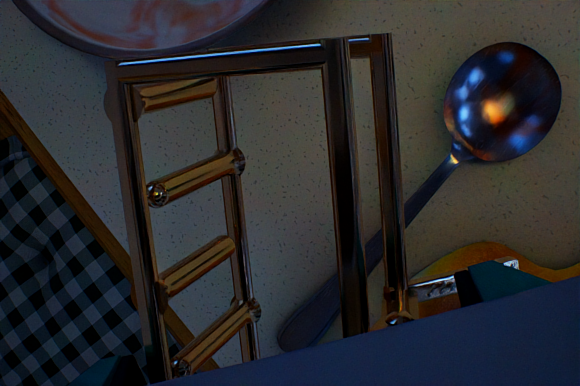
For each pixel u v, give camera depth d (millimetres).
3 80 358
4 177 673
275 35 321
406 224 304
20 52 354
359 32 312
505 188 303
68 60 348
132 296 95
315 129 321
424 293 103
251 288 120
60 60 349
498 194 304
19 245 685
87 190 352
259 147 328
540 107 291
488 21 298
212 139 333
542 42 293
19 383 687
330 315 323
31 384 684
